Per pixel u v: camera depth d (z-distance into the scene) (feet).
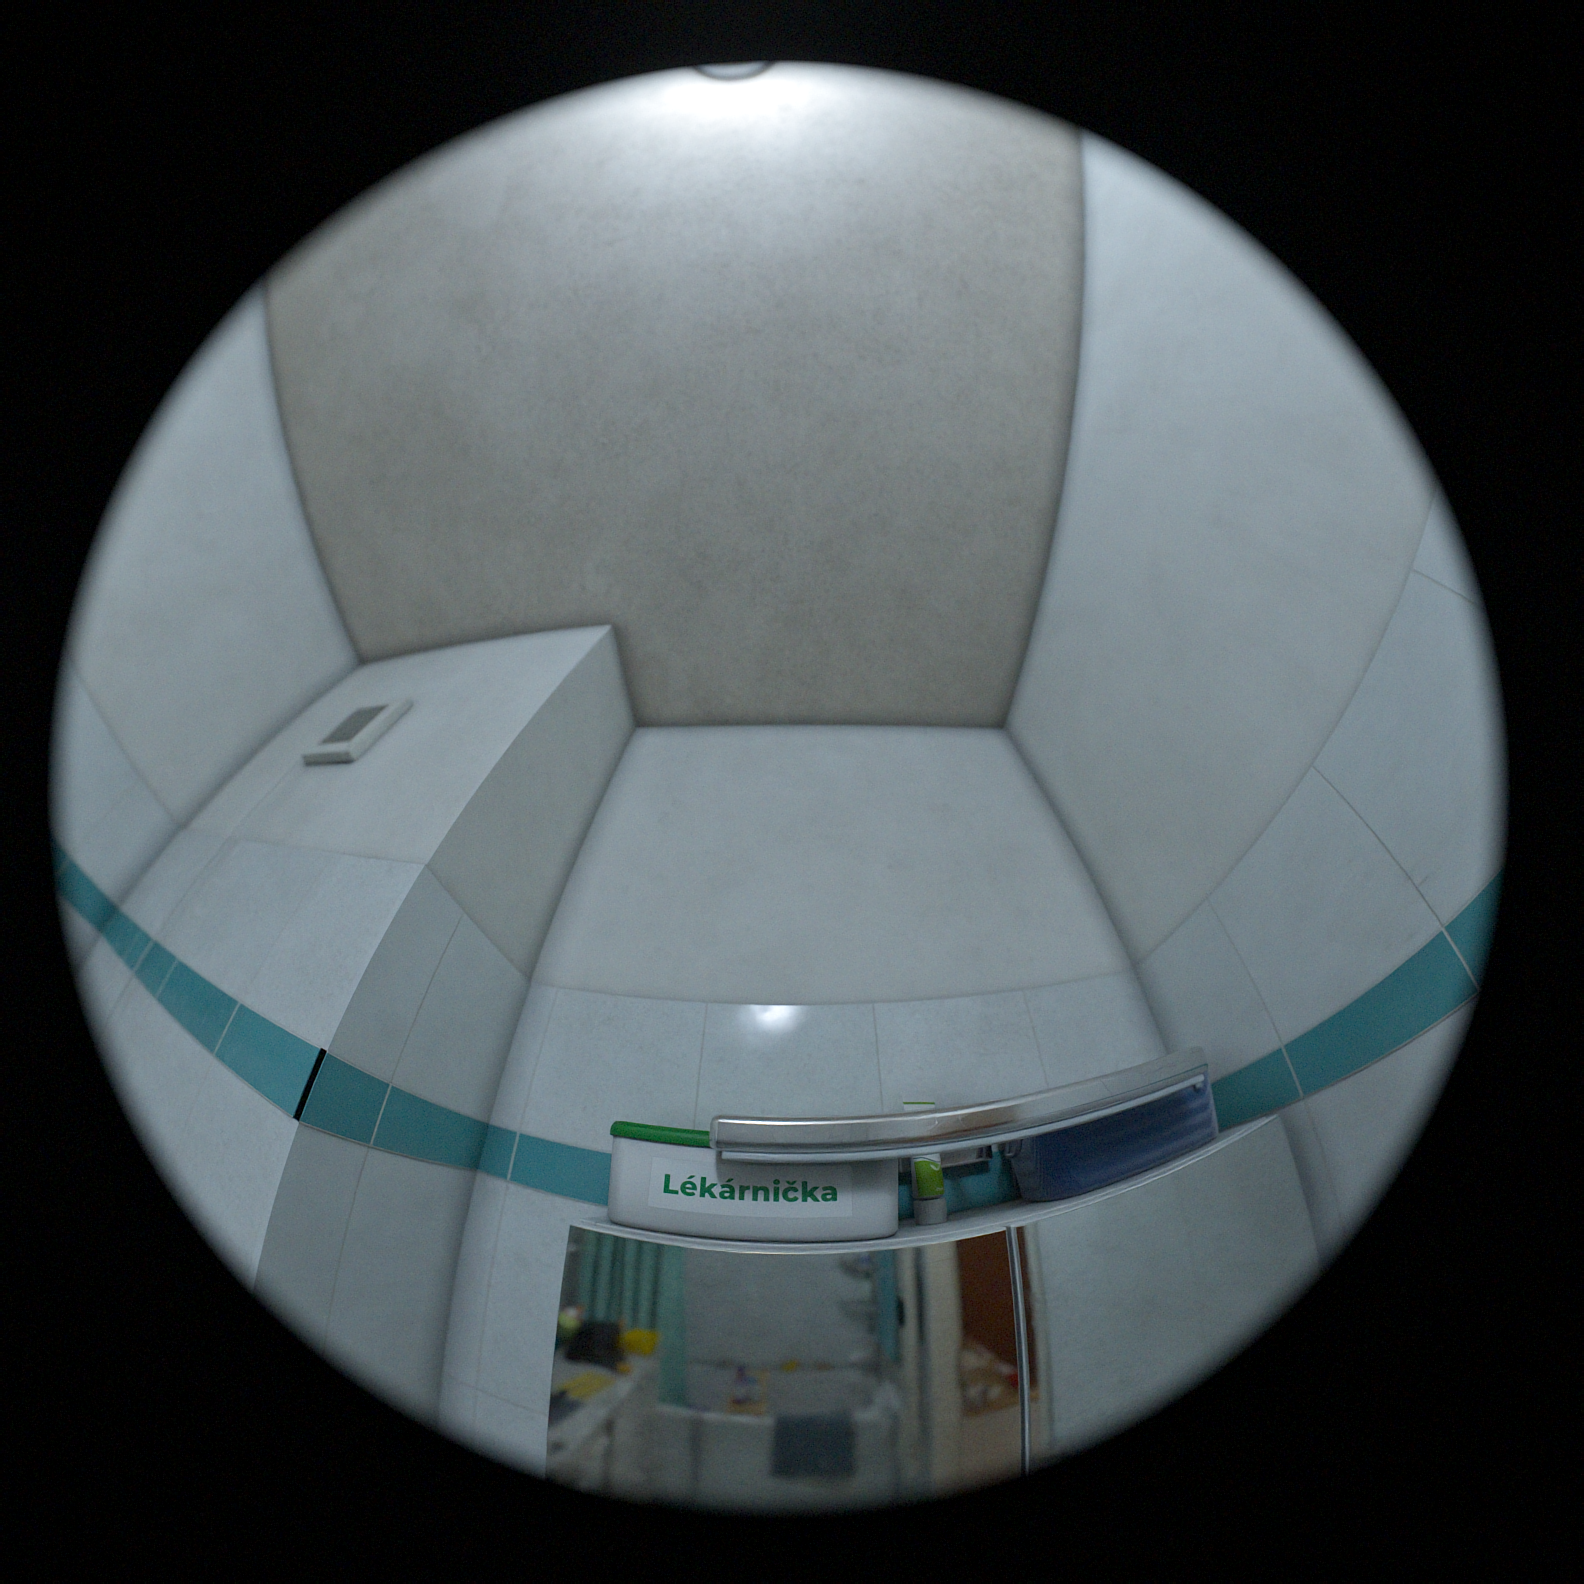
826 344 1.548
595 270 1.202
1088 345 1.290
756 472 2.029
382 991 0.852
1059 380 1.510
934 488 2.037
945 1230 0.703
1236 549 0.939
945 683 2.869
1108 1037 1.354
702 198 0.965
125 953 0.555
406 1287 0.512
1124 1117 0.851
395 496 1.887
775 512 2.179
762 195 0.964
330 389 1.271
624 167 0.777
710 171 0.848
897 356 1.565
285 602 1.844
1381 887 0.493
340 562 2.103
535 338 1.419
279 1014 0.652
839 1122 0.805
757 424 1.851
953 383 1.630
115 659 0.662
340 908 0.939
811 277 1.296
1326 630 0.656
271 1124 0.443
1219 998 1.041
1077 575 1.979
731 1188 0.799
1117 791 1.813
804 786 2.628
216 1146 0.330
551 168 0.698
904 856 2.198
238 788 1.466
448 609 2.472
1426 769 0.370
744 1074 1.394
